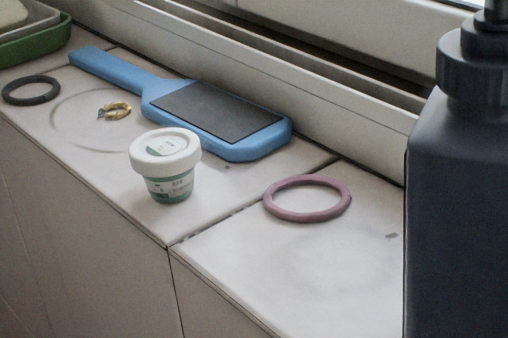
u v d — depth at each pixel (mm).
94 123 499
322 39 485
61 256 544
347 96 412
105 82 553
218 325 363
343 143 431
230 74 498
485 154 232
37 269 621
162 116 477
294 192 409
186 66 541
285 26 510
